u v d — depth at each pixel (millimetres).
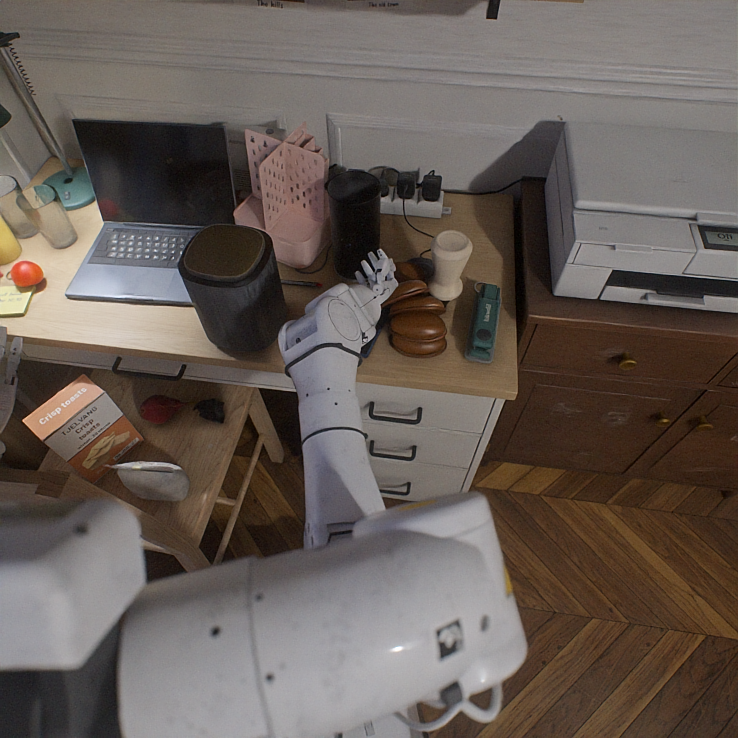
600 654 1357
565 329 1010
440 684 276
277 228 1085
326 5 1009
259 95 1177
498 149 1197
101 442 1104
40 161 1358
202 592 270
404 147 1226
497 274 1109
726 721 1274
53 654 203
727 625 1394
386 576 274
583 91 1059
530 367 1126
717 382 1078
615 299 975
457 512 315
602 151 982
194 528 1095
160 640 251
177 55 1119
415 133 1186
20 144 1287
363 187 1019
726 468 1362
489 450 1475
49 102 1268
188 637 251
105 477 1162
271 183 1012
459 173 1262
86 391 1039
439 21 1004
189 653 247
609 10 950
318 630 255
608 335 1006
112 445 1137
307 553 295
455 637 272
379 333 1021
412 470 1340
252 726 242
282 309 998
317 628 256
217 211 1147
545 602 1429
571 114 1114
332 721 255
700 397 1129
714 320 963
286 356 713
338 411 643
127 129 1057
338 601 263
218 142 1057
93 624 221
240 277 843
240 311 887
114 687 246
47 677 210
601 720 1277
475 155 1217
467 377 961
